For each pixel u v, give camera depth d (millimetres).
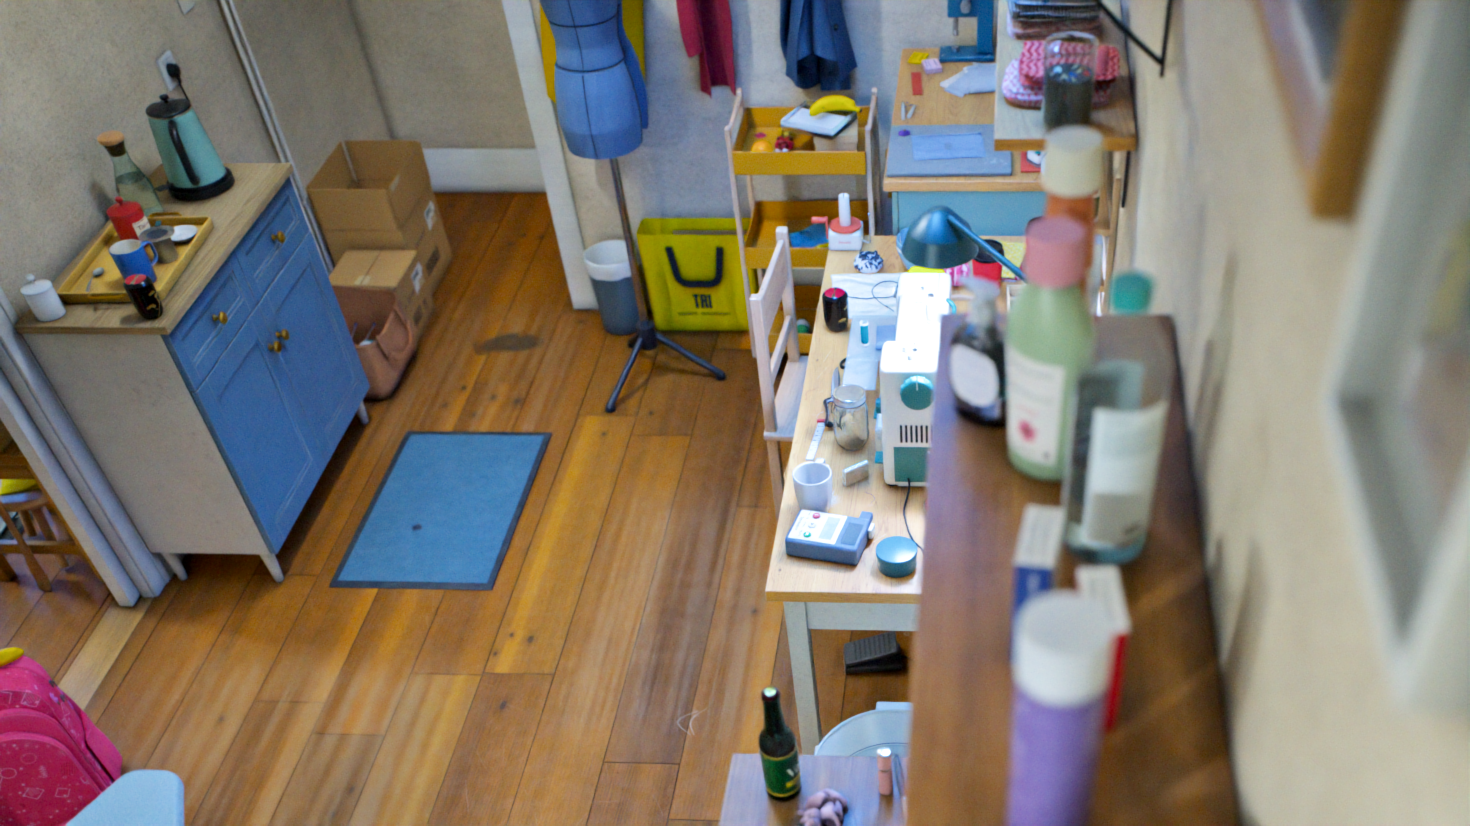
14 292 3344
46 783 3200
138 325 3299
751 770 2225
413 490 4231
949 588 1265
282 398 3874
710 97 4244
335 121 4944
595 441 4385
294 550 4066
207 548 3862
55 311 3316
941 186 3569
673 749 3489
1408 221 639
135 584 3906
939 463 1392
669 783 3413
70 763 3201
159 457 3618
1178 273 1537
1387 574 621
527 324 4867
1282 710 946
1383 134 740
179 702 3656
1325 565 838
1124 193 2152
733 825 2150
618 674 3676
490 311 4933
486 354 4745
